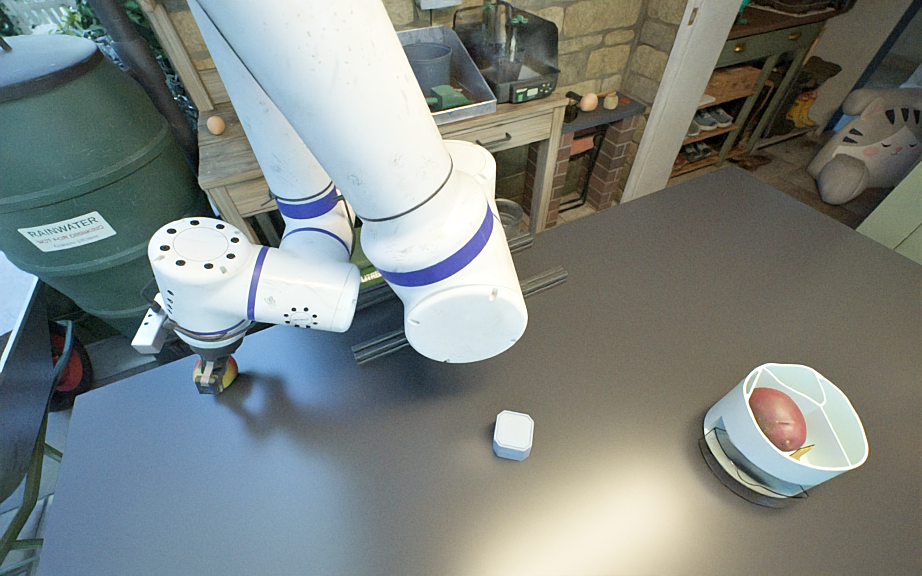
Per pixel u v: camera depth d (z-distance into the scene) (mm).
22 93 760
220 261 434
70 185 846
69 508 563
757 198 1058
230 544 529
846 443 521
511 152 1989
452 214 387
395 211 361
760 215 1006
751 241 937
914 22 3536
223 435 633
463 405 662
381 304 821
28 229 866
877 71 3738
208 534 538
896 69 3765
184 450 618
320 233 535
